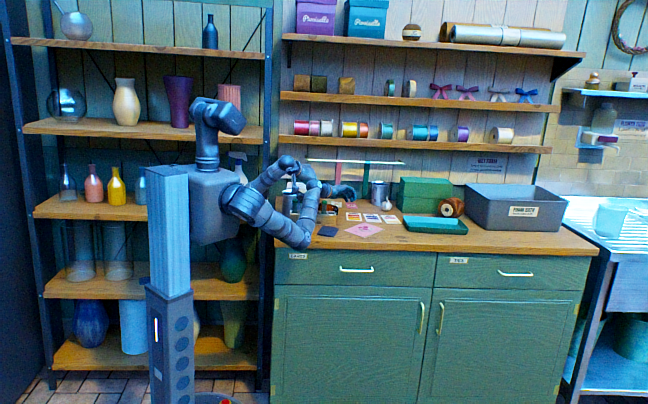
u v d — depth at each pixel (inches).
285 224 57.83
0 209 74.61
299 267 73.60
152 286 58.31
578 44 89.19
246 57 71.90
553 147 94.23
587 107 92.27
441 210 84.80
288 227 58.42
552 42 79.64
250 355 91.32
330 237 73.18
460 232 77.47
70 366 85.67
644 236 83.56
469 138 92.24
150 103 86.70
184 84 77.45
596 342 98.76
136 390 88.15
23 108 80.29
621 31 88.99
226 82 86.54
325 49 85.25
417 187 86.37
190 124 85.15
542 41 79.46
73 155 88.38
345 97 83.37
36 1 80.31
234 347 93.06
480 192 89.13
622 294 77.60
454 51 87.05
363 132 85.97
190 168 58.84
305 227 62.59
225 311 90.21
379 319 77.28
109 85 84.67
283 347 77.71
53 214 77.04
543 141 93.74
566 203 79.98
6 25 68.16
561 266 76.93
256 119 88.88
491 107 85.87
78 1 80.76
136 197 82.75
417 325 78.33
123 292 82.67
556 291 78.29
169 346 57.38
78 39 74.44
